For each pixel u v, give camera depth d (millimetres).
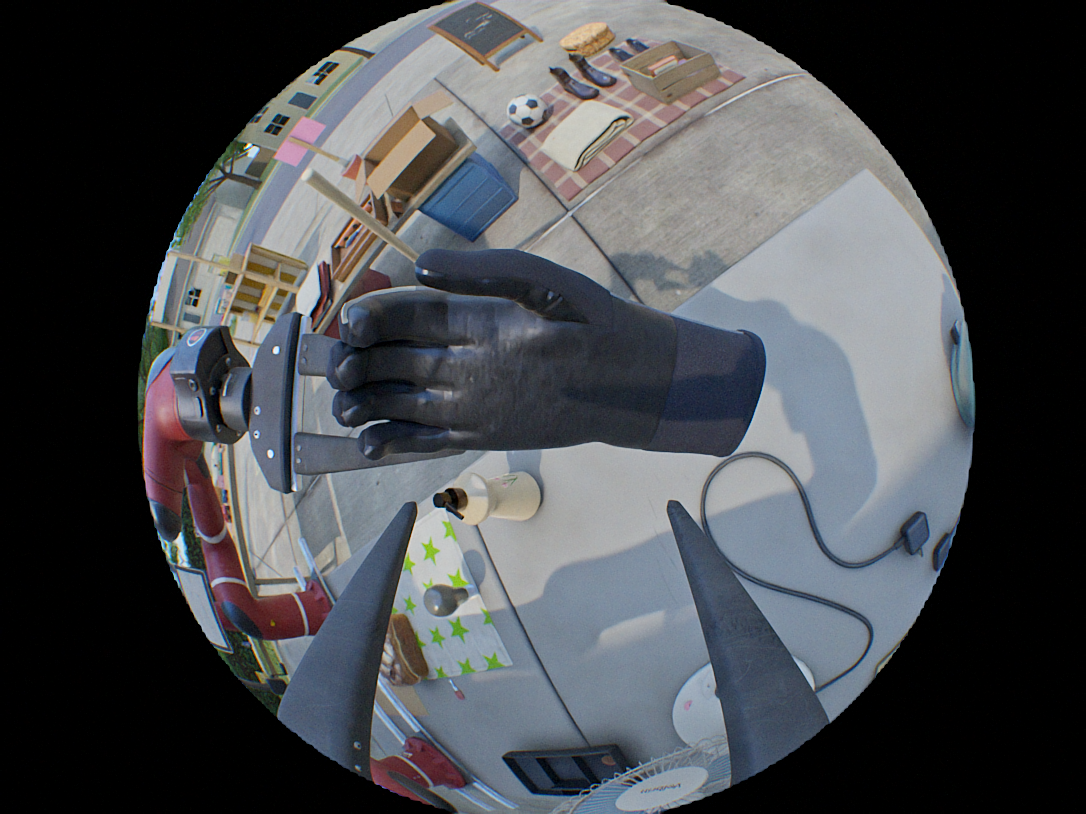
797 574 373
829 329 391
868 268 360
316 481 2464
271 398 236
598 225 1476
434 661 655
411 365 216
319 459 248
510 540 596
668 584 458
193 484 480
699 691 384
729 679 73
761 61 1078
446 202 1572
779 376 423
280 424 237
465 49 2049
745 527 420
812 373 400
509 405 236
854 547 338
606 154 1494
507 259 179
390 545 112
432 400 229
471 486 478
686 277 1258
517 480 548
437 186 1461
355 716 59
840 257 384
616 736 443
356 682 68
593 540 523
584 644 503
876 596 301
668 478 482
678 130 1329
